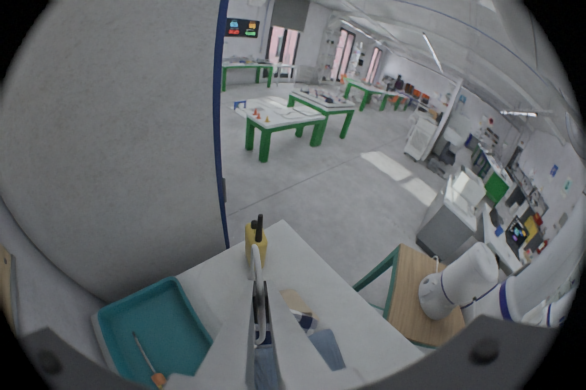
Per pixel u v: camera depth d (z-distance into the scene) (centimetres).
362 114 485.8
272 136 281.0
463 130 309.0
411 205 217.9
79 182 17.2
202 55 20.9
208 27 18.2
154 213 32.2
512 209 288.1
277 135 286.0
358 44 671.4
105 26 8.2
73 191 16.8
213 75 25.2
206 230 46.7
